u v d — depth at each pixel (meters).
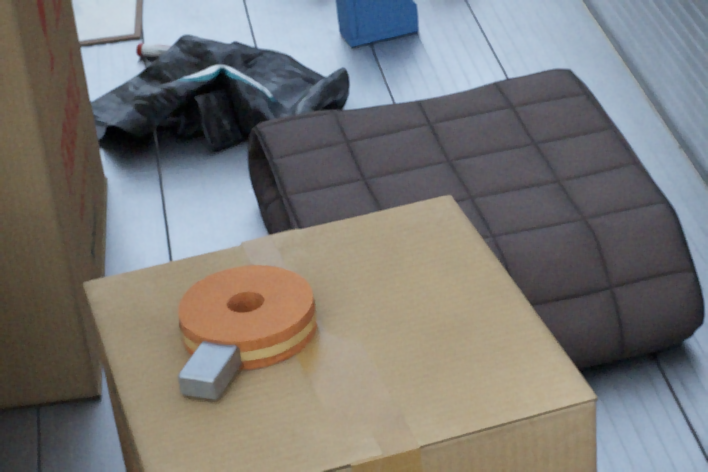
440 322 1.296
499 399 1.211
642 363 1.737
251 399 1.239
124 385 1.266
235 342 1.256
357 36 2.401
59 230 1.663
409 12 2.409
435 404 1.213
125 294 1.369
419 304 1.318
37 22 1.675
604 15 2.380
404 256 1.377
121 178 2.157
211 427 1.215
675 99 2.098
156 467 1.183
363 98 2.277
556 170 1.847
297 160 1.913
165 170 2.164
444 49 2.378
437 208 1.435
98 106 2.318
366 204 1.825
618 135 1.893
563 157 1.868
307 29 2.472
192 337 1.274
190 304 1.302
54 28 1.807
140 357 1.294
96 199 2.006
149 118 2.179
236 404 1.235
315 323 1.301
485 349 1.262
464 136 1.922
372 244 1.397
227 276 1.329
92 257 1.886
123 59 2.444
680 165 2.057
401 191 1.841
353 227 1.421
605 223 1.748
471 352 1.261
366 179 1.869
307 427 1.205
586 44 2.350
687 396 1.686
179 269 1.392
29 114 1.596
